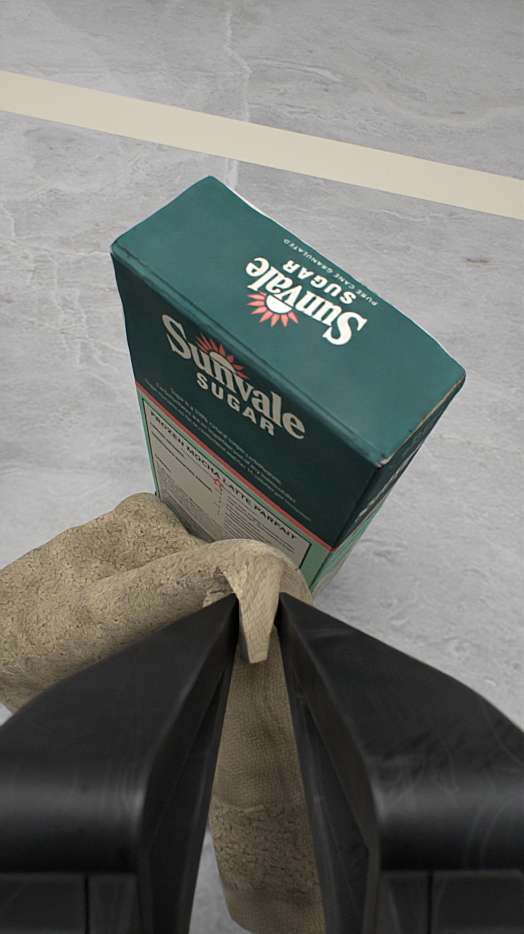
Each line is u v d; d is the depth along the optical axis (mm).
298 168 433
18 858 64
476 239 419
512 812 65
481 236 421
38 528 313
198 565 155
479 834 65
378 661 97
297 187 426
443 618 311
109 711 80
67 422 338
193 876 99
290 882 152
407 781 67
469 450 352
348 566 318
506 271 410
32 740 72
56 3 486
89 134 430
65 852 64
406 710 80
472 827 65
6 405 340
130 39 475
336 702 83
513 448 355
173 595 165
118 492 324
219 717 119
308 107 460
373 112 464
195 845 99
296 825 149
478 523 334
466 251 414
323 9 511
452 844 65
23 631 217
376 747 71
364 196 427
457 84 486
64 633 203
